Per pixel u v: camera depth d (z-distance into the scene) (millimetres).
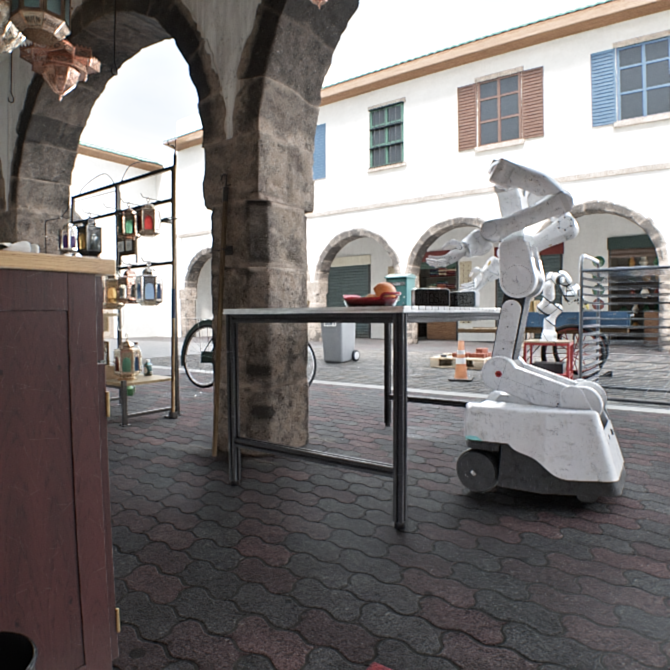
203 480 2339
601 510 1920
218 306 2709
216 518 1895
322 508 1994
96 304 951
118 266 4126
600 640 1136
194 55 2884
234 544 1677
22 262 826
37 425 860
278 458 2711
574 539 1676
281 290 2795
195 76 2883
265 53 2563
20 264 824
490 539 1693
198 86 2875
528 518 1864
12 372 825
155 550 1626
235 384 2261
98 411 950
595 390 2022
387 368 3447
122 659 1088
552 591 1358
